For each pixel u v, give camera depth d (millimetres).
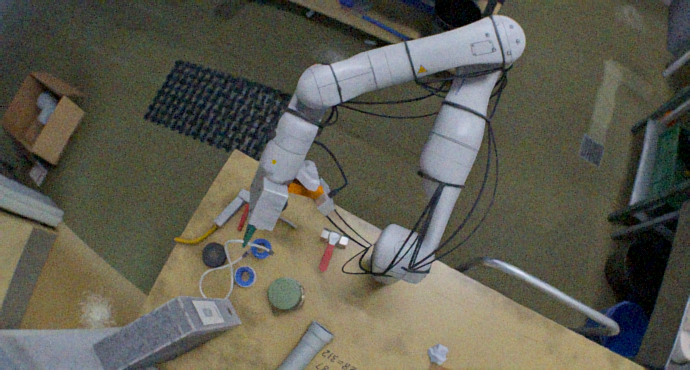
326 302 1005
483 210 1922
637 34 2315
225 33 2086
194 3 2137
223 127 1946
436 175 686
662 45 2320
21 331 576
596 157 2036
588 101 2123
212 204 1046
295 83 2026
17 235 1412
